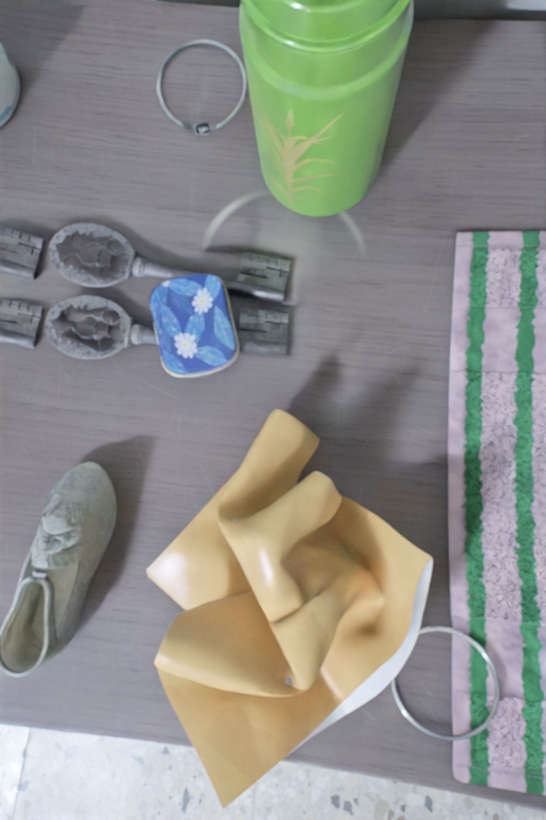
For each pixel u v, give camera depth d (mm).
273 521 344
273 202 440
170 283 410
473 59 441
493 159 434
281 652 360
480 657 396
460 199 432
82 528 392
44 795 1240
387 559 381
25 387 436
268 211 439
